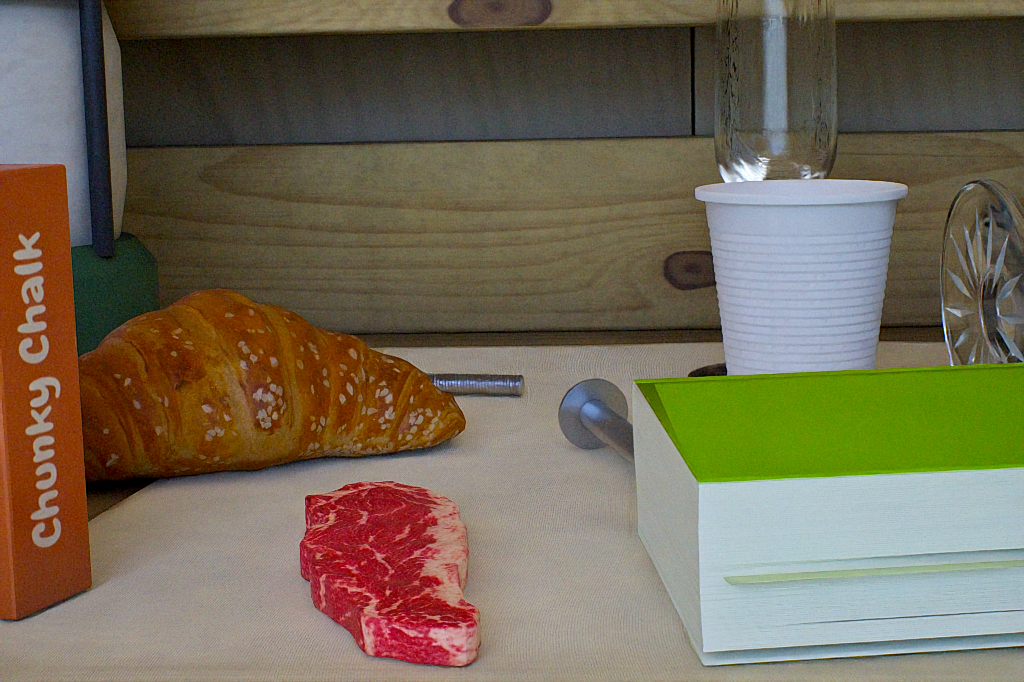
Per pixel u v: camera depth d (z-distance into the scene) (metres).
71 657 0.415
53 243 0.446
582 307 0.878
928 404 0.459
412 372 0.619
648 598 0.450
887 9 0.764
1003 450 0.412
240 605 0.452
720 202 0.609
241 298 0.611
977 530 0.401
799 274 0.604
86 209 0.706
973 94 0.874
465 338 0.869
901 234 0.864
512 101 0.887
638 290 0.875
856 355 0.616
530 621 0.434
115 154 0.718
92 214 0.702
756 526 0.397
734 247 0.614
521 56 0.883
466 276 0.879
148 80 0.895
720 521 0.396
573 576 0.470
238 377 0.576
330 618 0.440
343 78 0.890
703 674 0.395
